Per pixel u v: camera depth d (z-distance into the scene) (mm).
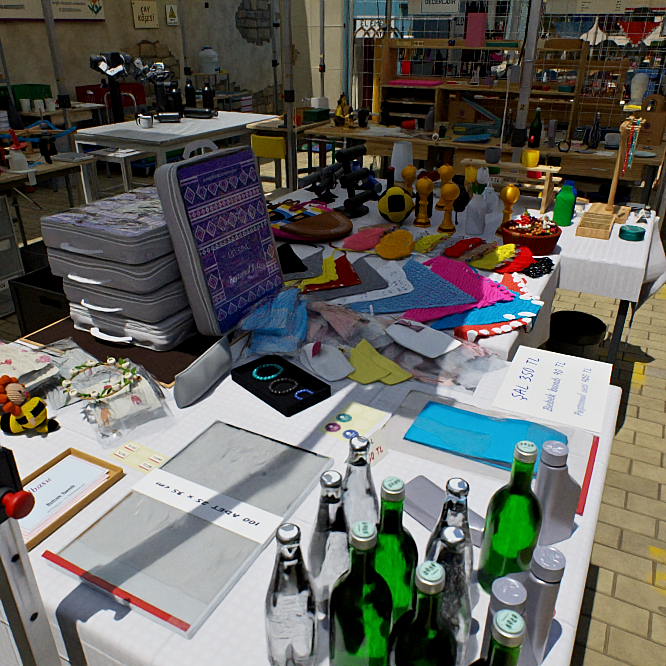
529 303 1690
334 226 2258
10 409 1111
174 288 1453
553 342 2713
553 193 2665
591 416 1226
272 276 1655
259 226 1601
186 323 1490
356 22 7635
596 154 3709
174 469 1061
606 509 2057
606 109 4275
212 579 852
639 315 3435
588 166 3733
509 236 2082
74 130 3639
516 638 526
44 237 1456
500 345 1505
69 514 966
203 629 795
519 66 2630
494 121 4606
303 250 2123
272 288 1655
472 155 4057
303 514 981
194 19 7929
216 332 1472
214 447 1117
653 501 2091
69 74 6483
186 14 7789
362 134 4343
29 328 2223
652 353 3033
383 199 2362
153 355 1438
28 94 5993
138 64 4732
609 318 3394
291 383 1326
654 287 2665
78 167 3542
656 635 1633
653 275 2637
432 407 1246
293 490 1015
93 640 806
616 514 2036
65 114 4000
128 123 4808
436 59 6652
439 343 1412
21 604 741
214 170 1446
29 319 2200
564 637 787
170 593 831
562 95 4259
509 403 1267
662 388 2743
